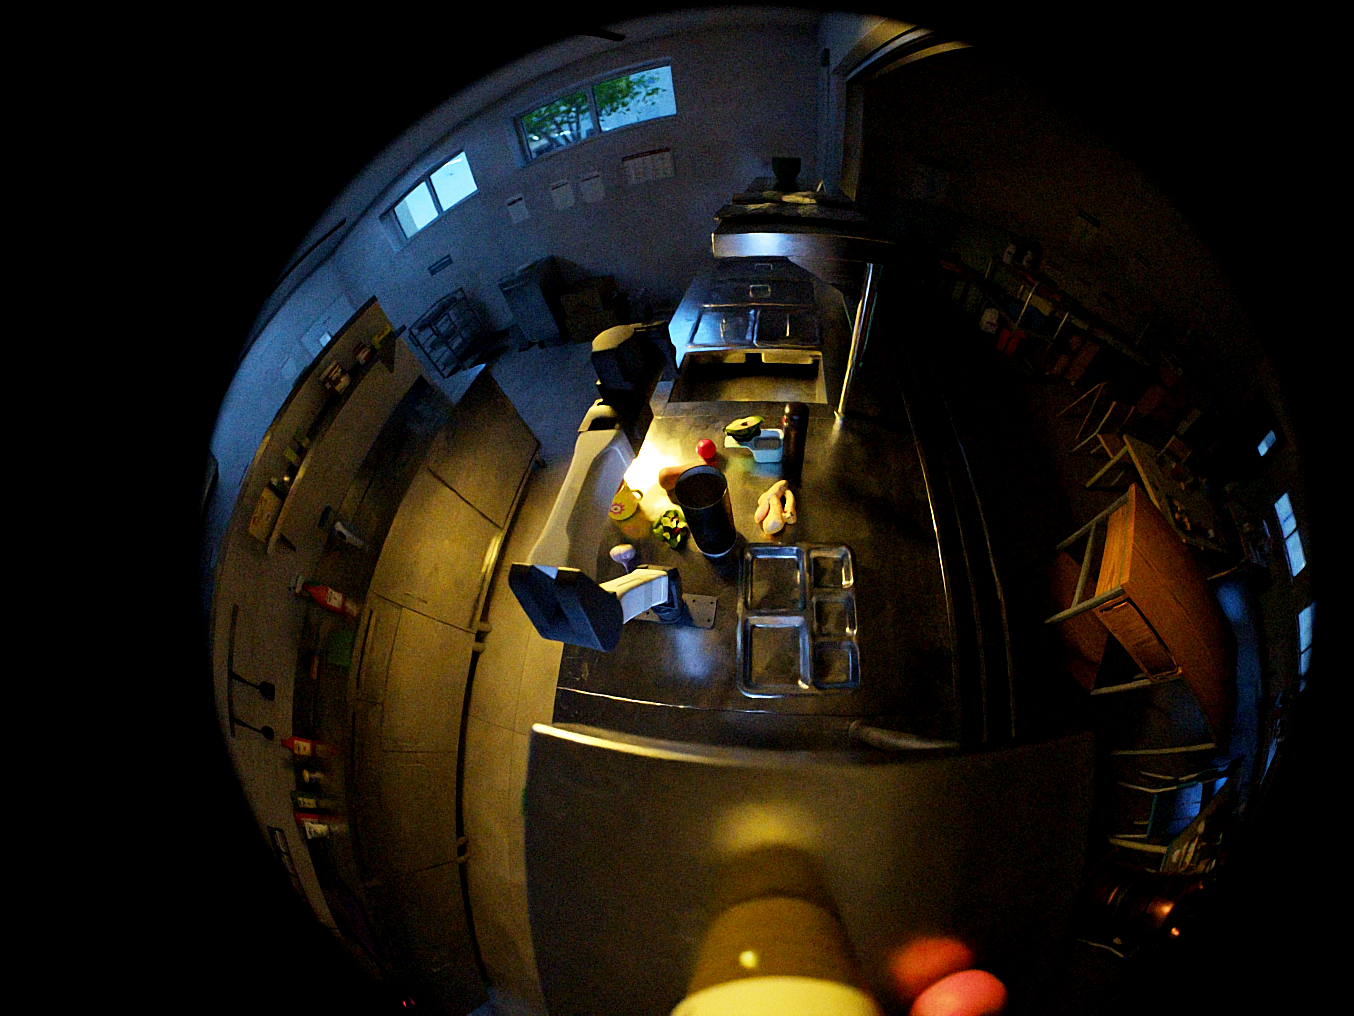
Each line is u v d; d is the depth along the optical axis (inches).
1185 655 18.58
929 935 4.24
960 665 57.54
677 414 37.67
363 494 39.07
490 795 49.23
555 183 54.18
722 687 25.94
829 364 40.72
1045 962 2.87
